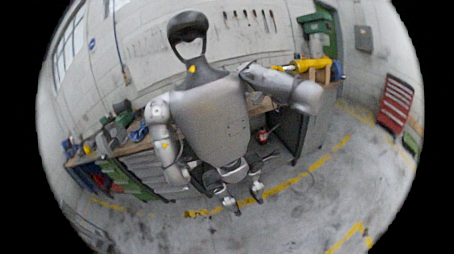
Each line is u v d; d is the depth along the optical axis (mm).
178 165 257
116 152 464
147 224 613
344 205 420
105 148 350
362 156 680
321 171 863
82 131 818
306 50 1231
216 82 255
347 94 1738
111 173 546
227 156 358
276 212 694
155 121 233
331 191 624
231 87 269
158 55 895
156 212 784
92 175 760
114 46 668
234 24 932
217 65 1113
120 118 794
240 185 1044
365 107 1260
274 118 1344
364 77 1120
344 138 1048
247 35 1011
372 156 565
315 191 716
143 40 771
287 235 466
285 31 1050
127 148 477
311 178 853
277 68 527
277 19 966
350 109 1451
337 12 943
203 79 246
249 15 907
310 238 347
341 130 1182
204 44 284
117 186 927
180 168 261
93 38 443
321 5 985
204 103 253
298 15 974
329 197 587
